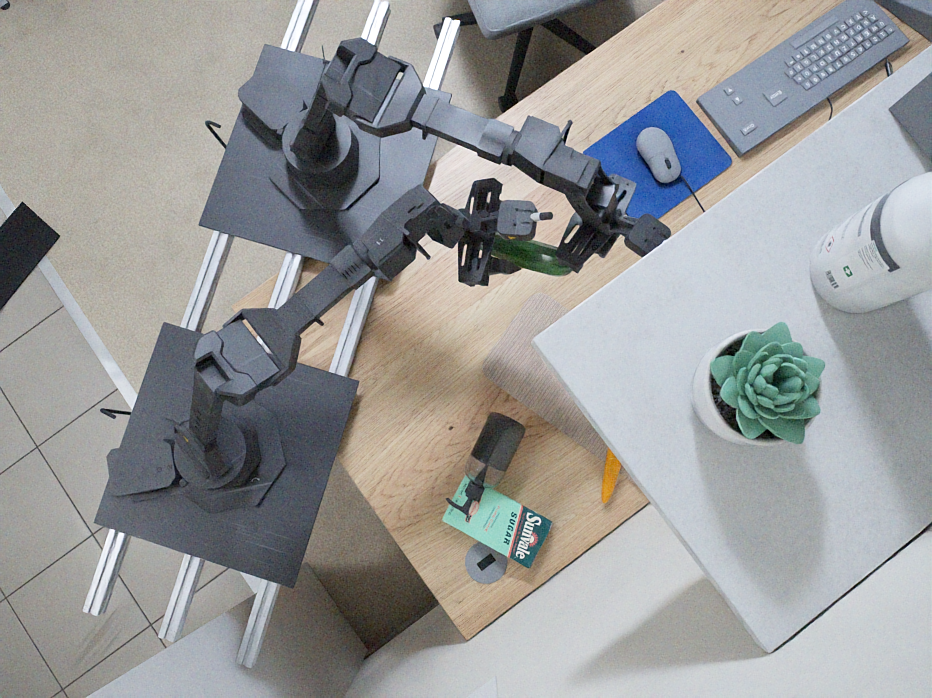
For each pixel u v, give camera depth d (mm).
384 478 1330
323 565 2033
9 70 2246
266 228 1357
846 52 1402
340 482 2062
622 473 1320
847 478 562
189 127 2210
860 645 481
